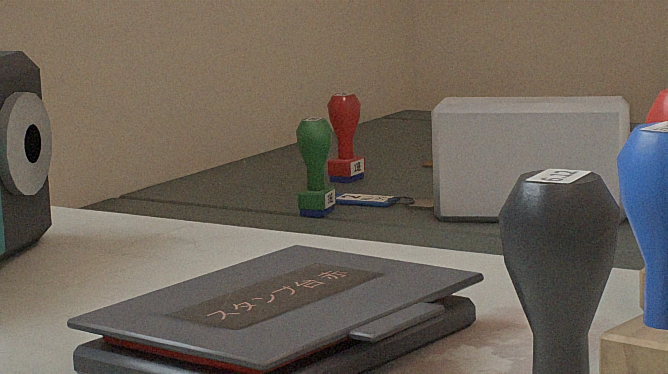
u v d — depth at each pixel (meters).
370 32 1.395
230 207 1.060
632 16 1.343
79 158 1.084
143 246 0.530
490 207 0.977
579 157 0.958
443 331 0.412
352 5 1.366
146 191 1.122
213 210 1.051
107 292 0.474
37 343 0.425
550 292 0.304
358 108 1.118
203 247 0.525
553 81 1.394
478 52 1.429
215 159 1.216
